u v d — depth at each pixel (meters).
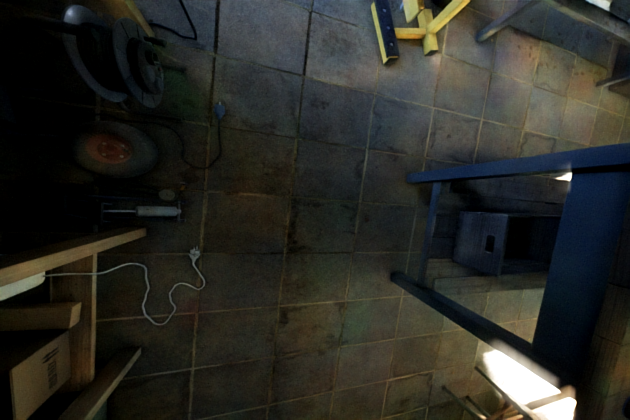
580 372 0.512
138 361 0.897
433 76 1.124
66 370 0.680
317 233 1.051
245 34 0.856
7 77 0.683
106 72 0.580
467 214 0.945
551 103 1.401
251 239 0.966
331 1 0.932
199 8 0.803
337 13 0.946
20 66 0.688
